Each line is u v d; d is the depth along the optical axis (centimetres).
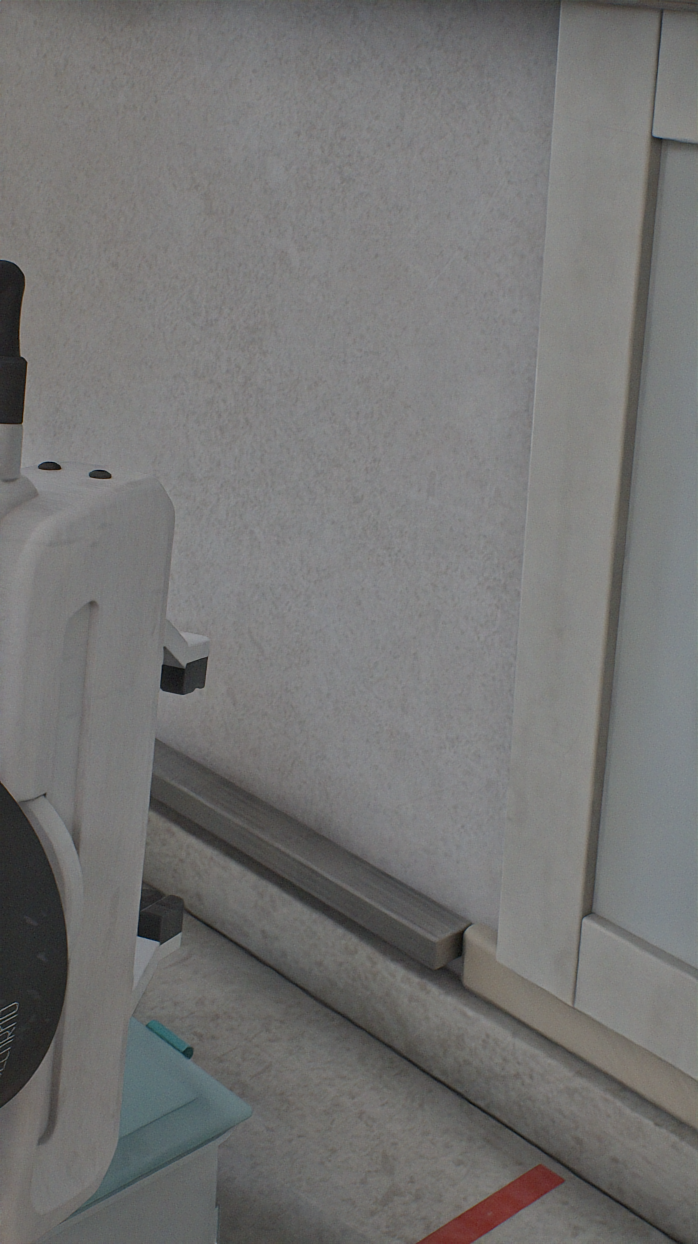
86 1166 49.7
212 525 111.0
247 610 110.5
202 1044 107.2
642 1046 90.7
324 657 106.1
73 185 112.8
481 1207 95.0
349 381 98.3
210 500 110.5
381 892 104.6
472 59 86.0
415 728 101.6
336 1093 103.3
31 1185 46.4
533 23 82.8
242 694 113.2
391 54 89.9
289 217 98.6
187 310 107.4
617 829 89.4
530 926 94.6
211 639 114.1
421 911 102.9
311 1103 102.5
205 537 111.9
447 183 89.3
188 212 105.0
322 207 96.4
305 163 96.5
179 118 103.5
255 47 97.2
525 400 89.1
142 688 47.9
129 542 45.9
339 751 107.3
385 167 92.2
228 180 101.6
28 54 112.9
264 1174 96.9
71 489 44.8
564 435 84.2
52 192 114.7
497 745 96.9
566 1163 97.9
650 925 89.4
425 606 98.4
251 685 112.2
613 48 76.6
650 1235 93.4
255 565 108.8
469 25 85.7
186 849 118.4
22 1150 44.4
